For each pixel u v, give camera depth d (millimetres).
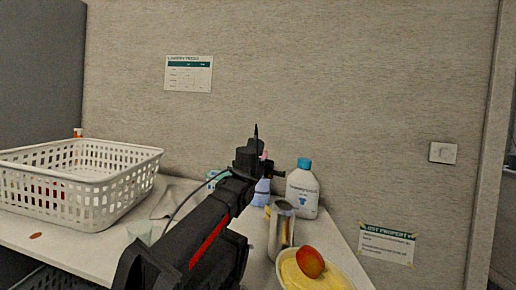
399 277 774
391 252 779
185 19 1005
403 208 767
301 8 856
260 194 774
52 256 470
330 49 828
